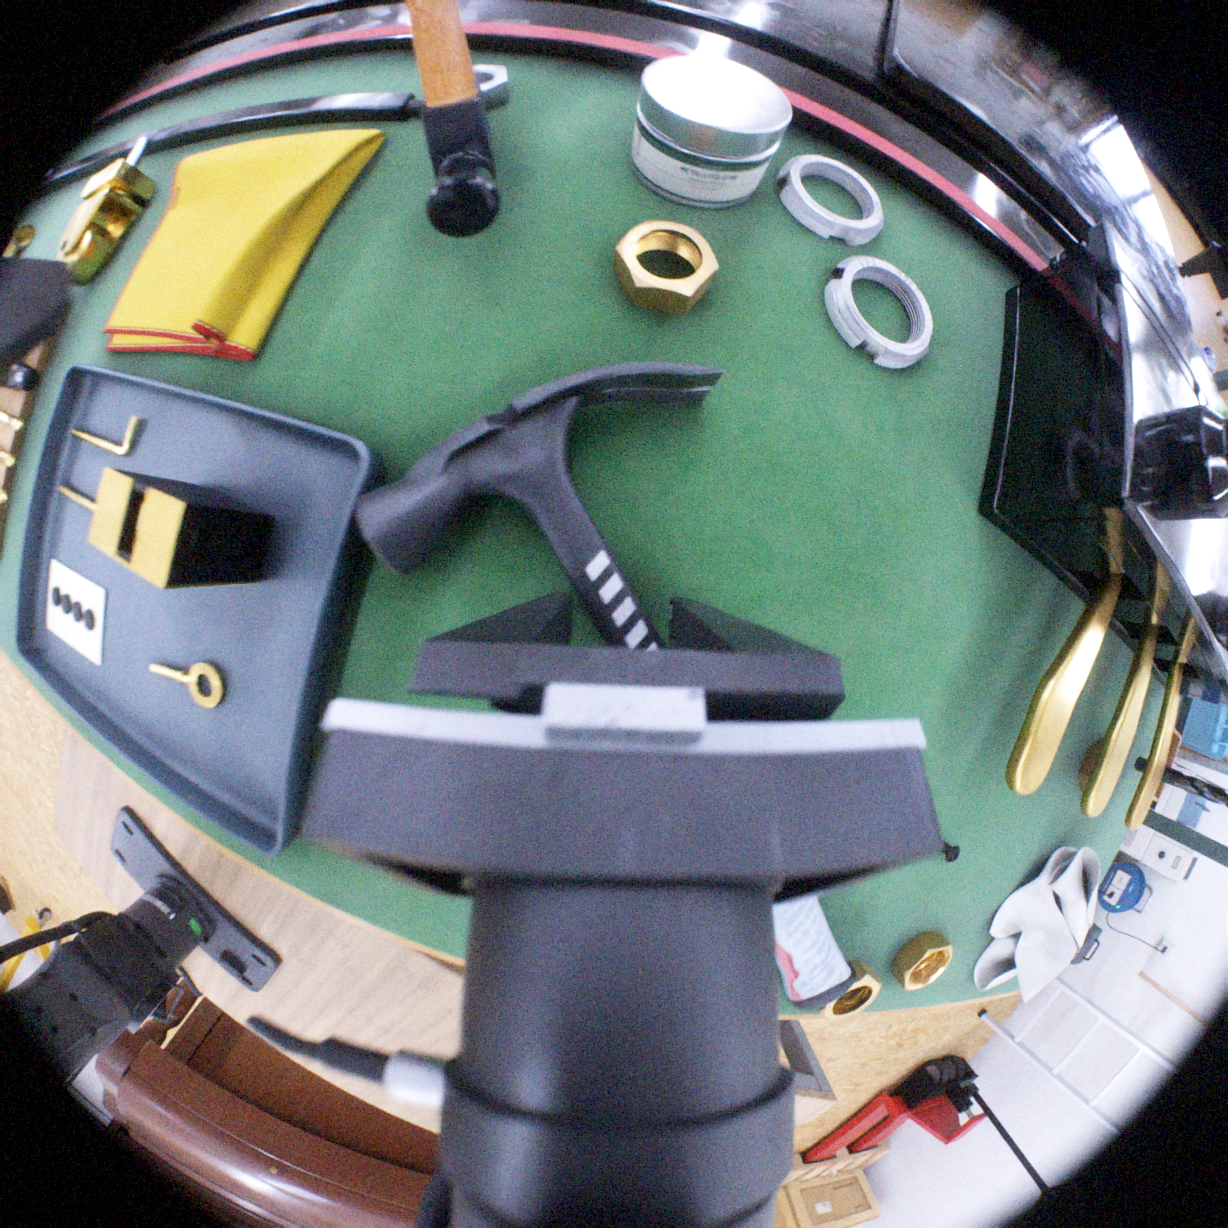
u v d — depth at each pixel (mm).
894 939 215
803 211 160
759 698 69
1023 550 193
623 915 55
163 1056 374
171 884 226
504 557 177
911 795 61
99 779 229
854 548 186
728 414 177
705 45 130
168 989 159
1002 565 193
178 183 119
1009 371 173
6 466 131
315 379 163
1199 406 78
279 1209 235
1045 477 144
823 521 184
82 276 117
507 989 51
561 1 151
